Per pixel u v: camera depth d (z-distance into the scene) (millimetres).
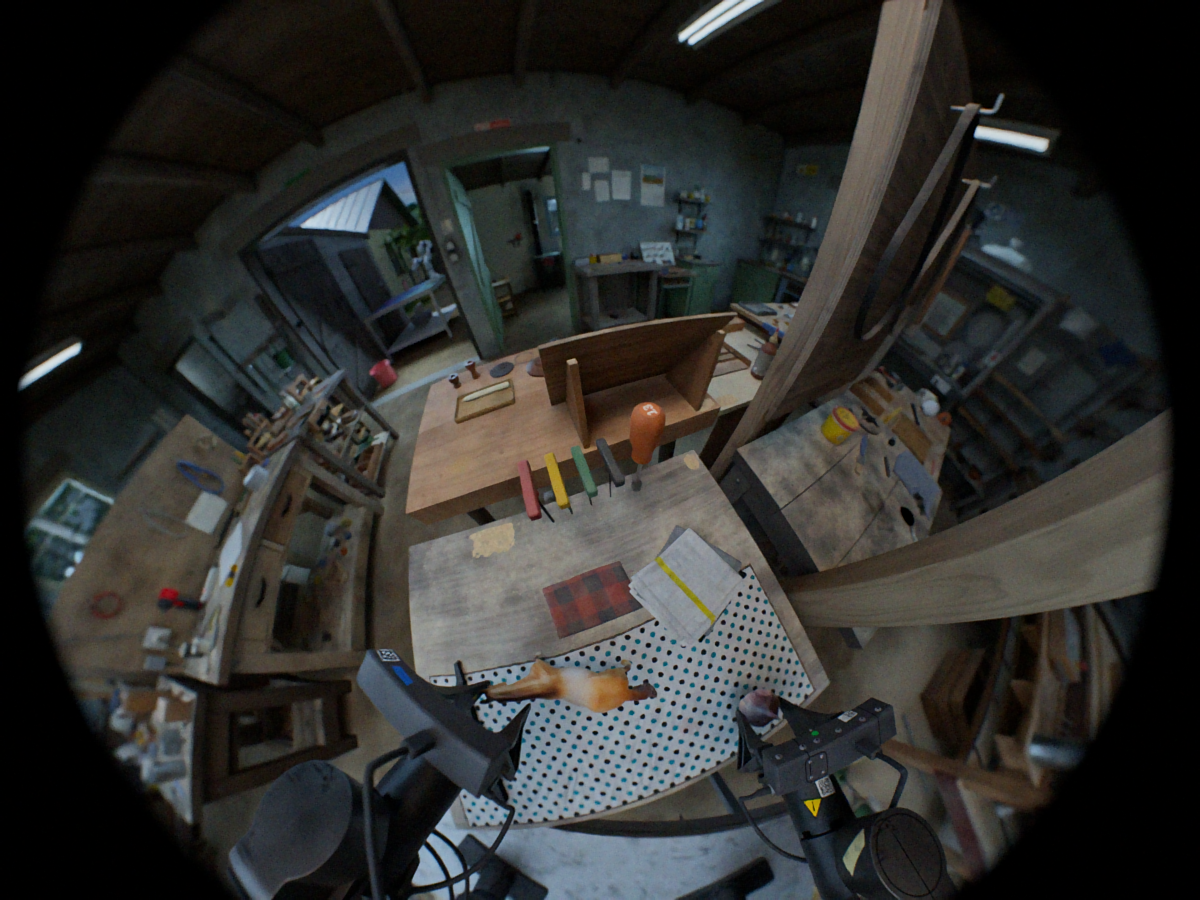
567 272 2141
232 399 1286
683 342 490
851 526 347
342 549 956
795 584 330
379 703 67
